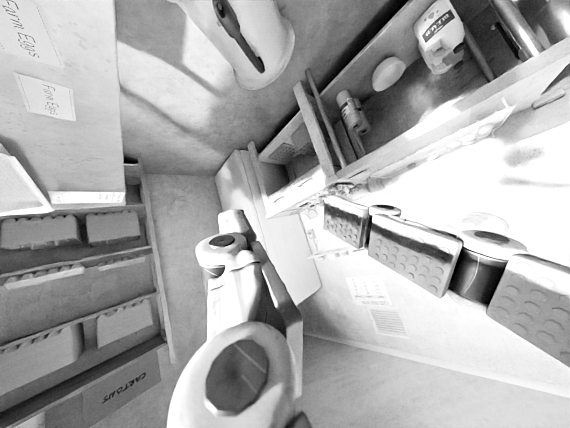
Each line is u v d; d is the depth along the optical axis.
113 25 0.203
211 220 2.223
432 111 1.271
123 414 1.306
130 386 1.157
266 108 1.557
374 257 0.088
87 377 1.123
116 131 0.333
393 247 0.078
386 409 1.183
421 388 1.244
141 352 1.258
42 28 0.188
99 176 0.437
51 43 0.200
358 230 0.096
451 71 1.183
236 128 1.681
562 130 0.914
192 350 1.686
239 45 0.638
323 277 2.128
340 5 0.996
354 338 1.905
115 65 0.238
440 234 0.063
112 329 1.214
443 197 1.273
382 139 1.522
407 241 0.072
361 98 1.461
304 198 1.443
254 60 0.700
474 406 1.049
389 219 0.078
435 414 1.071
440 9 0.892
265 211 1.913
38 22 0.184
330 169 1.258
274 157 2.031
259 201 1.904
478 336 1.213
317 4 0.959
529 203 1.009
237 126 1.659
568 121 0.890
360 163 1.062
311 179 1.369
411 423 1.065
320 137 1.292
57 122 0.285
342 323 1.996
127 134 1.373
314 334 2.299
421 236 0.067
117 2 0.743
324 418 1.252
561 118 0.903
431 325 1.399
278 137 1.695
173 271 1.791
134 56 0.931
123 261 1.441
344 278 1.922
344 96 1.303
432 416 1.066
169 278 1.751
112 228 1.380
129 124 1.297
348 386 1.438
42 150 0.323
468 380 1.199
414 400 1.183
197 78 1.135
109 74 0.245
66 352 1.042
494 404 1.029
